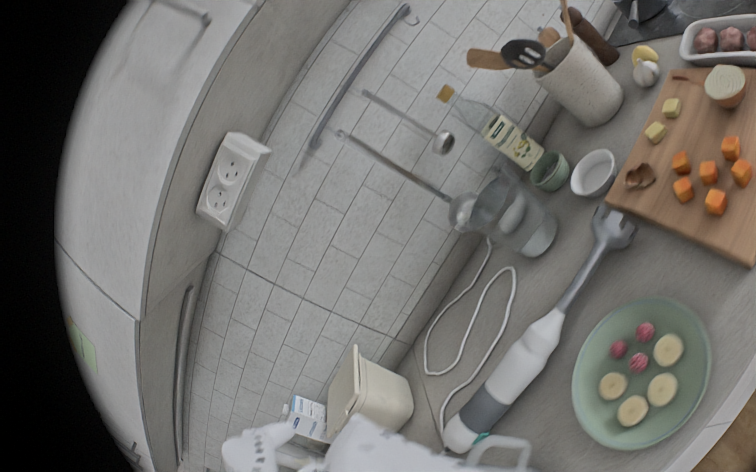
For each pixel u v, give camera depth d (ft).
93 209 0.698
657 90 1.391
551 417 1.103
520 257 1.871
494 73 2.071
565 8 1.327
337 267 2.175
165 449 1.452
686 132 1.061
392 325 2.424
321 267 2.142
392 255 2.261
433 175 2.175
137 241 0.826
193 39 0.702
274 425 0.420
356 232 2.143
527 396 1.277
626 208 1.239
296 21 1.167
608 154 1.481
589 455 0.857
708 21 0.991
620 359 0.975
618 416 0.849
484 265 2.163
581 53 1.464
